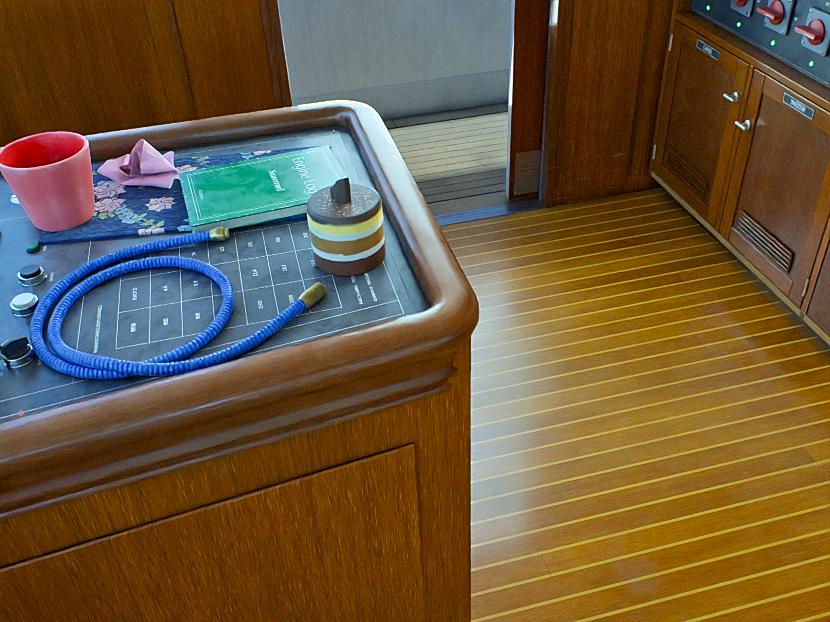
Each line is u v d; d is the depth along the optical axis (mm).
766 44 2145
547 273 2504
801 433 1932
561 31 2448
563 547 1706
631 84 2617
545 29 2510
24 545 791
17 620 836
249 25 2219
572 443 1939
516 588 1634
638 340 2231
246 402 762
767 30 2131
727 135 2306
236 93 2320
